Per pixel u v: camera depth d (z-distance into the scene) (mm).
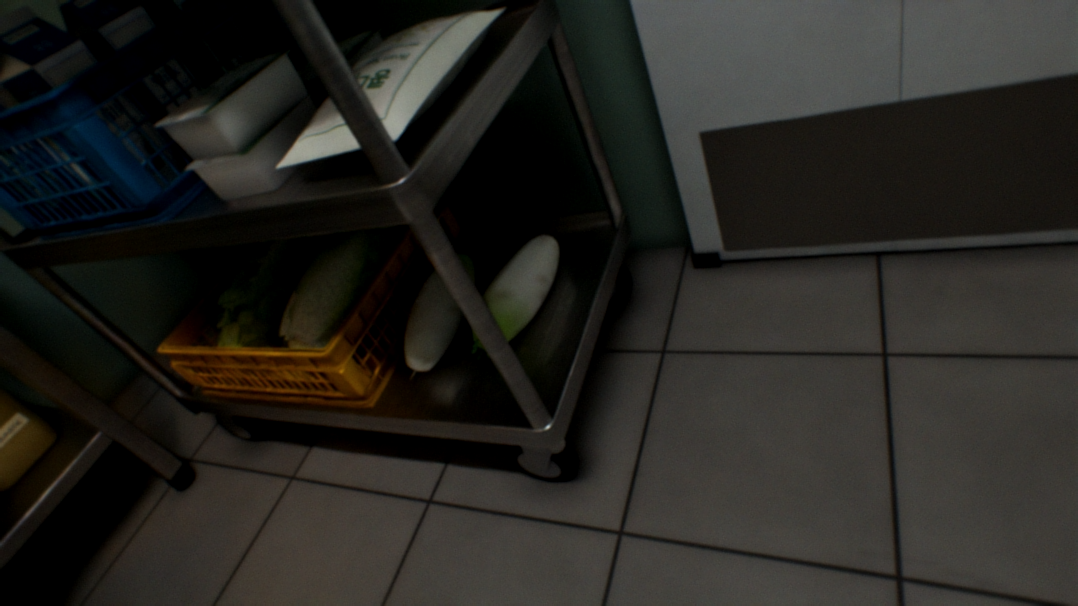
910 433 716
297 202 543
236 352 894
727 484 756
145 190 685
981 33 672
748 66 783
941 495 657
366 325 872
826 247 944
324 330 879
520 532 816
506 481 884
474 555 817
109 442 1030
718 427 818
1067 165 741
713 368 890
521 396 666
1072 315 745
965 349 765
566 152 1039
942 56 701
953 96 727
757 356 876
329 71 429
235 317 975
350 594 845
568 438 898
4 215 1311
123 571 1047
